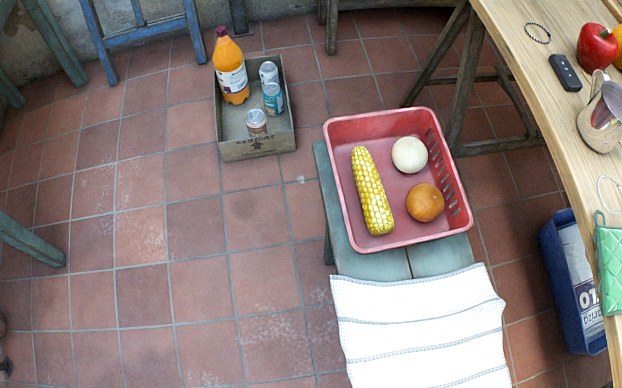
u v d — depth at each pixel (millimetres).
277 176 1307
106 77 1492
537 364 1055
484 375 645
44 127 1393
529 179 1320
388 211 728
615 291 386
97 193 1272
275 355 1080
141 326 1096
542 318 1117
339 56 1523
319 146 834
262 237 1223
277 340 1098
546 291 1153
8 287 1108
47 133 1380
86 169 1311
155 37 1547
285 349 1088
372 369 651
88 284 1139
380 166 814
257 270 1181
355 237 752
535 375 1040
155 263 1179
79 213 1240
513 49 574
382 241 750
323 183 800
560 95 539
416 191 732
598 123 457
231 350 1082
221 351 1079
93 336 1070
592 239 449
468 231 1239
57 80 1501
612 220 454
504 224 1249
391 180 802
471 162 1341
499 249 1214
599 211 443
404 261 738
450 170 737
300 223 1243
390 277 726
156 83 1469
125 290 1139
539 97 534
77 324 1081
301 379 1053
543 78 552
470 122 1410
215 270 1178
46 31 1130
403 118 797
